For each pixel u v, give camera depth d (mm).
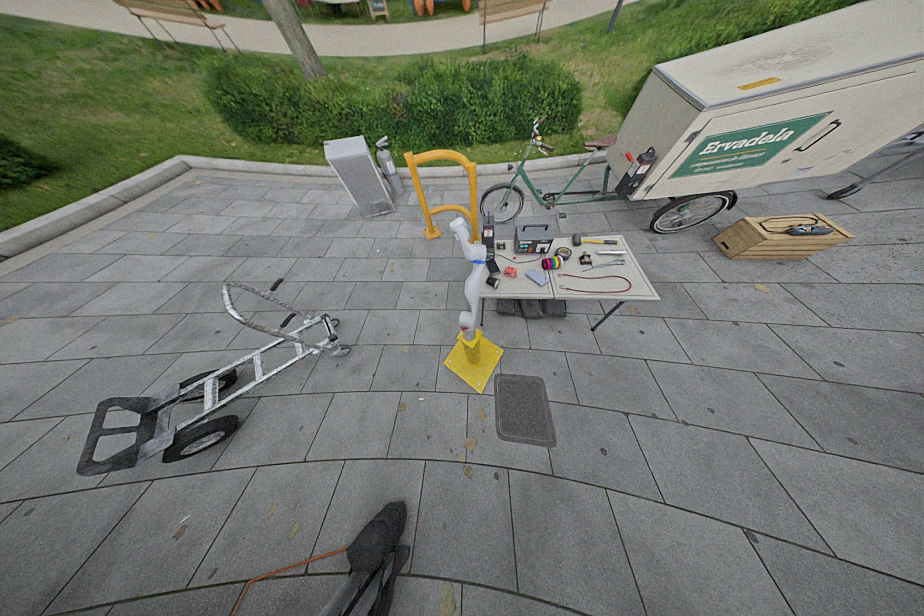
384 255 2867
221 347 2295
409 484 1578
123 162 4120
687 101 1815
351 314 2371
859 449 1641
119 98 5550
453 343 2077
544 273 1608
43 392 2234
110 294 2770
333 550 1489
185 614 1482
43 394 2225
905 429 1697
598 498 1496
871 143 1949
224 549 1569
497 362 1934
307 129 4194
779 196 2823
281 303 1794
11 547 1746
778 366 1870
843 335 1982
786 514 1492
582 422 1684
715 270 2347
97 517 1748
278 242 3138
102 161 4113
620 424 1676
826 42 1867
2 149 3644
